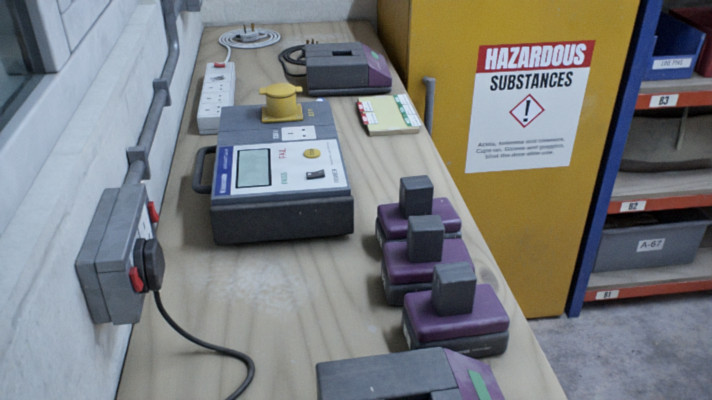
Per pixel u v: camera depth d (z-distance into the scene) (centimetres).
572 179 175.3
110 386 68.4
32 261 50.2
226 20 184.5
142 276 63.6
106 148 73.8
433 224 77.4
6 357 44.5
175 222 97.5
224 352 73.6
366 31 178.9
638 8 153.6
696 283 205.6
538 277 194.3
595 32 151.9
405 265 78.8
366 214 99.0
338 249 91.3
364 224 96.7
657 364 189.3
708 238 222.0
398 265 78.8
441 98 156.3
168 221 97.7
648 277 204.0
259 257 89.8
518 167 170.6
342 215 89.9
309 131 104.2
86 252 60.9
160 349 74.7
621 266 206.1
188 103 136.4
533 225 182.6
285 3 184.0
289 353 74.0
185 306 81.1
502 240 184.2
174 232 95.2
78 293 60.4
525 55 152.8
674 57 163.4
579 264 195.2
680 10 181.1
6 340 44.7
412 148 117.9
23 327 47.6
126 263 60.8
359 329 77.3
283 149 98.7
